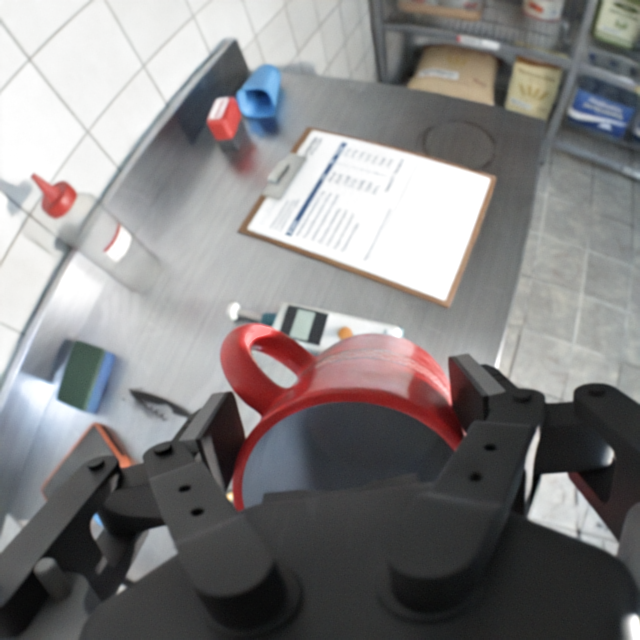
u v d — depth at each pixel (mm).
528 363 1287
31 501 485
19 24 325
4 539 380
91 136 512
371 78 1494
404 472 200
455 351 473
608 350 1245
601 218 1430
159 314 561
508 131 583
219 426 120
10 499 485
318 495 74
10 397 467
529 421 80
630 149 1532
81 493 79
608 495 74
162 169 636
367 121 633
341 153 609
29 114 402
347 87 675
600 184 1487
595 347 1259
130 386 527
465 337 477
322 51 1058
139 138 602
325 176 596
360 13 1189
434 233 530
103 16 432
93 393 508
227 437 125
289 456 176
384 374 130
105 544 87
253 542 51
